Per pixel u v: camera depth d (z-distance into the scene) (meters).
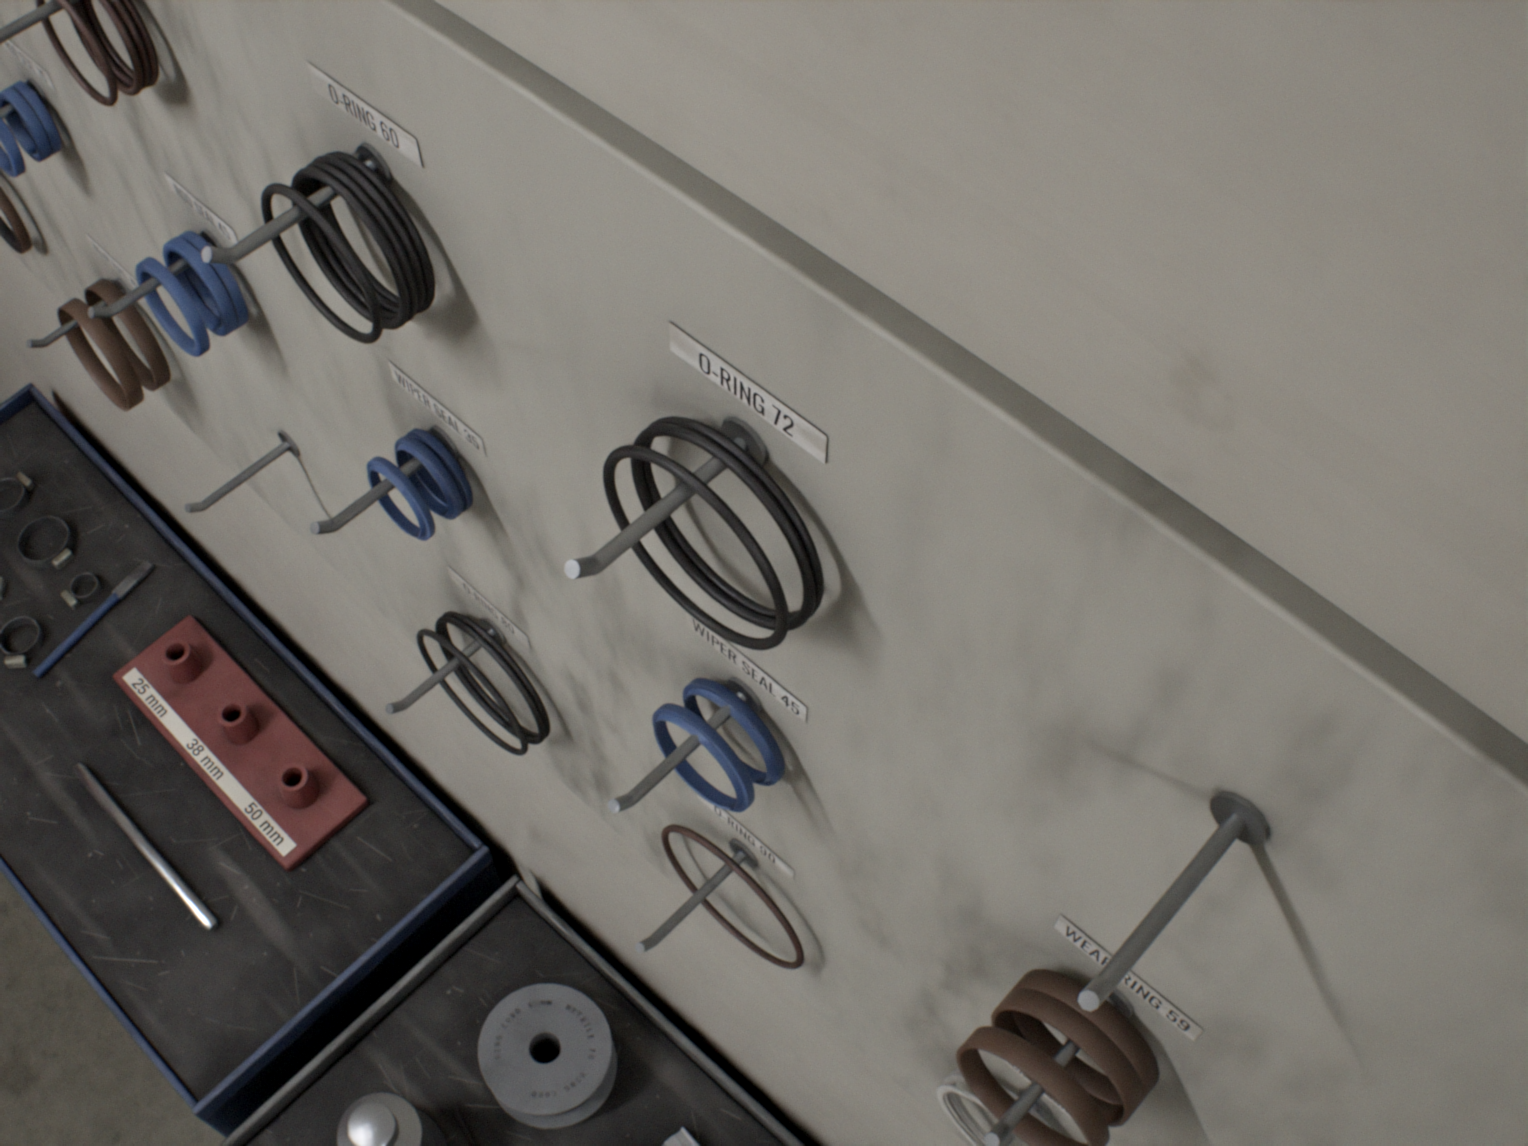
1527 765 0.313
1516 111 0.228
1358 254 0.270
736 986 0.983
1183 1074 0.534
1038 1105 0.665
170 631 1.347
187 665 1.303
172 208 0.752
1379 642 0.330
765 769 0.641
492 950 1.202
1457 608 0.307
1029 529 0.386
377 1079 1.142
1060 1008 0.529
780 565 0.504
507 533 0.688
